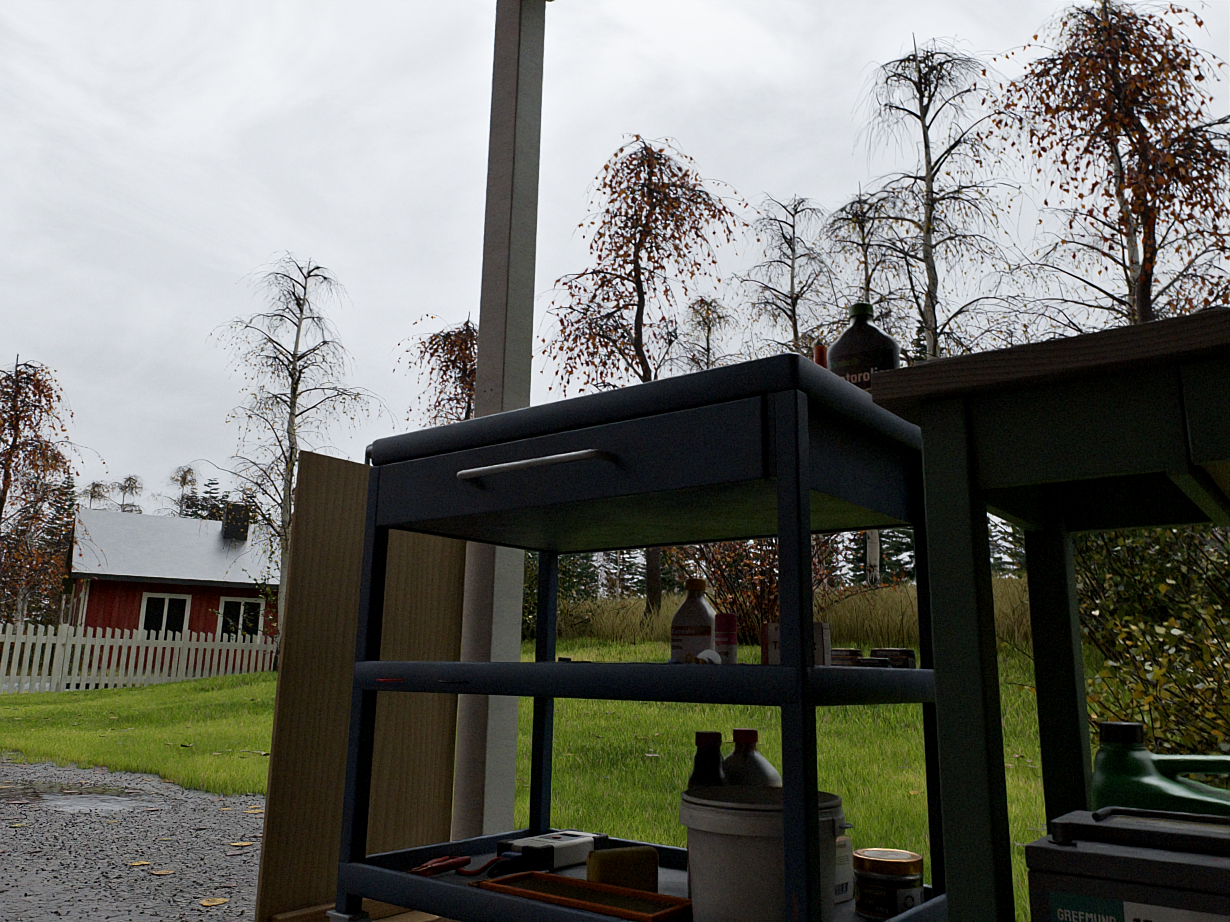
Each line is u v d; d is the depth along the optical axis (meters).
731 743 5.251
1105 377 0.911
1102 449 0.901
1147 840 0.884
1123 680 4.286
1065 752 1.187
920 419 1.008
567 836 1.621
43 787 3.756
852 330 1.483
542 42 2.327
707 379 1.182
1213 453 0.837
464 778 1.919
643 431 1.223
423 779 1.839
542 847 1.513
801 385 1.113
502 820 1.909
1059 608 1.223
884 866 1.268
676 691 1.125
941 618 0.954
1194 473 0.882
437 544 1.940
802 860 0.992
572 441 1.296
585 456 1.223
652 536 1.624
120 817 3.053
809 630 1.054
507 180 2.187
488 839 1.667
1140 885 0.825
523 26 2.276
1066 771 1.183
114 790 3.703
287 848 1.586
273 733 1.598
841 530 1.508
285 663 1.624
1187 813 0.939
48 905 1.929
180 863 2.360
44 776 4.121
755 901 1.070
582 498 1.266
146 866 2.318
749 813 1.082
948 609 0.952
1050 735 1.201
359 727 1.467
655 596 12.720
